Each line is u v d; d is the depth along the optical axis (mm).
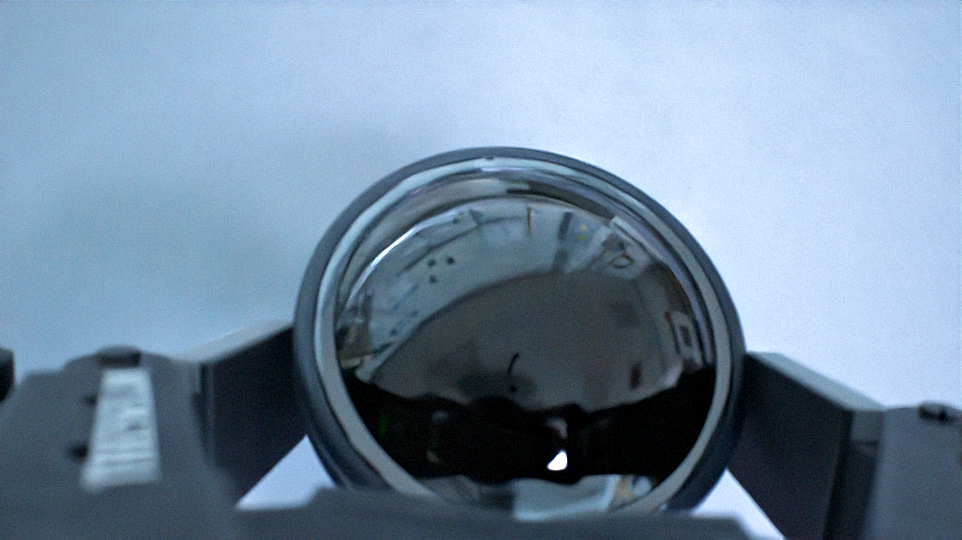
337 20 234
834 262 201
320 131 199
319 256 92
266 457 86
